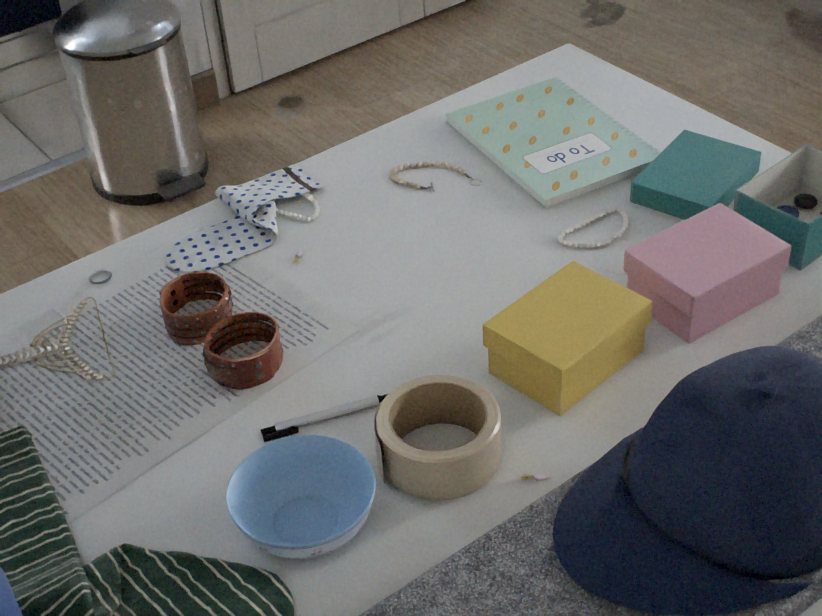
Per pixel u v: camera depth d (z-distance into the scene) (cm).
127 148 252.4
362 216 124.9
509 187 127.4
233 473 93.1
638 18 313.2
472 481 94.7
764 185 118.6
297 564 91.3
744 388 81.1
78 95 248.3
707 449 78.6
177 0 274.2
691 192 120.7
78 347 111.6
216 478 98.4
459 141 134.7
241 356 109.4
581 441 99.2
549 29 311.4
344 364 107.9
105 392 106.8
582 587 80.8
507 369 103.6
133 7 245.7
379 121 281.9
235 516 91.0
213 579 89.8
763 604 79.0
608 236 119.9
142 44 239.8
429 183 128.8
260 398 105.2
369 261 119.1
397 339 110.0
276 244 122.1
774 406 79.7
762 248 108.2
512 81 144.0
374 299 114.6
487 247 119.7
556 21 314.5
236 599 88.1
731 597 78.5
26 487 97.6
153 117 249.7
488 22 316.2
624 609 79.3
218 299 115.3
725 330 108.5
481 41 308.6
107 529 94.9
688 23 309.6
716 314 107.5
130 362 109.6
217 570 90.4
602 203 124.2
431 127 137.3
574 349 99.5
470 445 93.3
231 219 125.4
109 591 88.3
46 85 304.0
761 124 271.7
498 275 116.3
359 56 306.2
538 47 304.5
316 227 123.9
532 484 96.0
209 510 95.8
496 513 93.9
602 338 100.3
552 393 100.6
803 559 79.6
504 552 83.4
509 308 103.9
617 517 82.7
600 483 85.9
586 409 101.9
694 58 295.8
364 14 305.4
